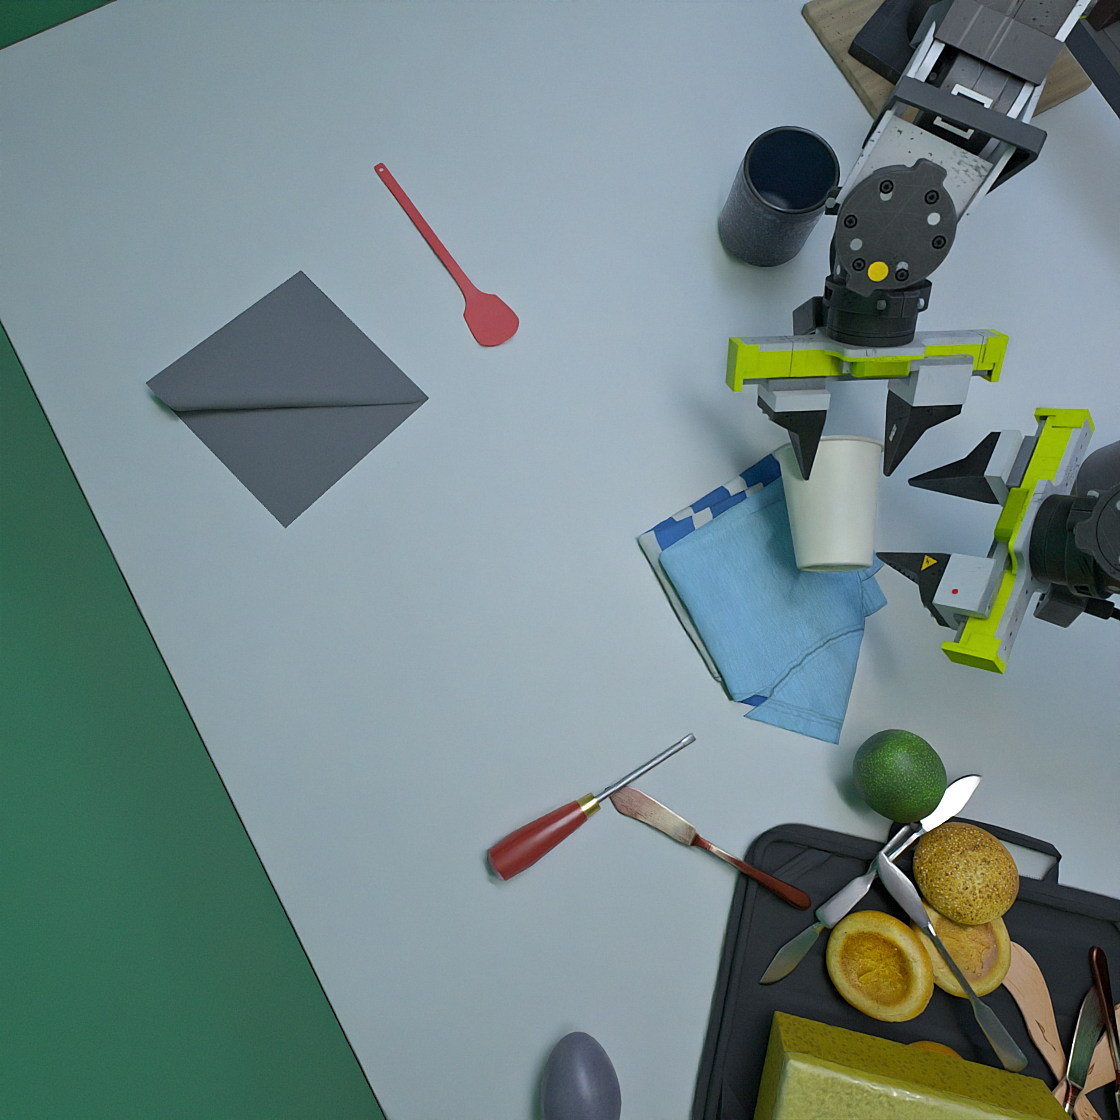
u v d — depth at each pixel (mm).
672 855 671
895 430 598
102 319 731
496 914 658
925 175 442
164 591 692
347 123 775
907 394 579
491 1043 641
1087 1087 631
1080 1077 629
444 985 647
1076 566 496
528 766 679
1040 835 686
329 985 643
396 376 729
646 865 669
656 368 744
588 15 806
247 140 767
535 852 642
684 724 690
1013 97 465
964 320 765
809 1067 555
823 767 688
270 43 786
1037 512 519
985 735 698
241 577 696
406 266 752
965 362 563
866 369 544
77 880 431
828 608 698
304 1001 603
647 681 695
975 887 610
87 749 505
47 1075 347
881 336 539
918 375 563
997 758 695
